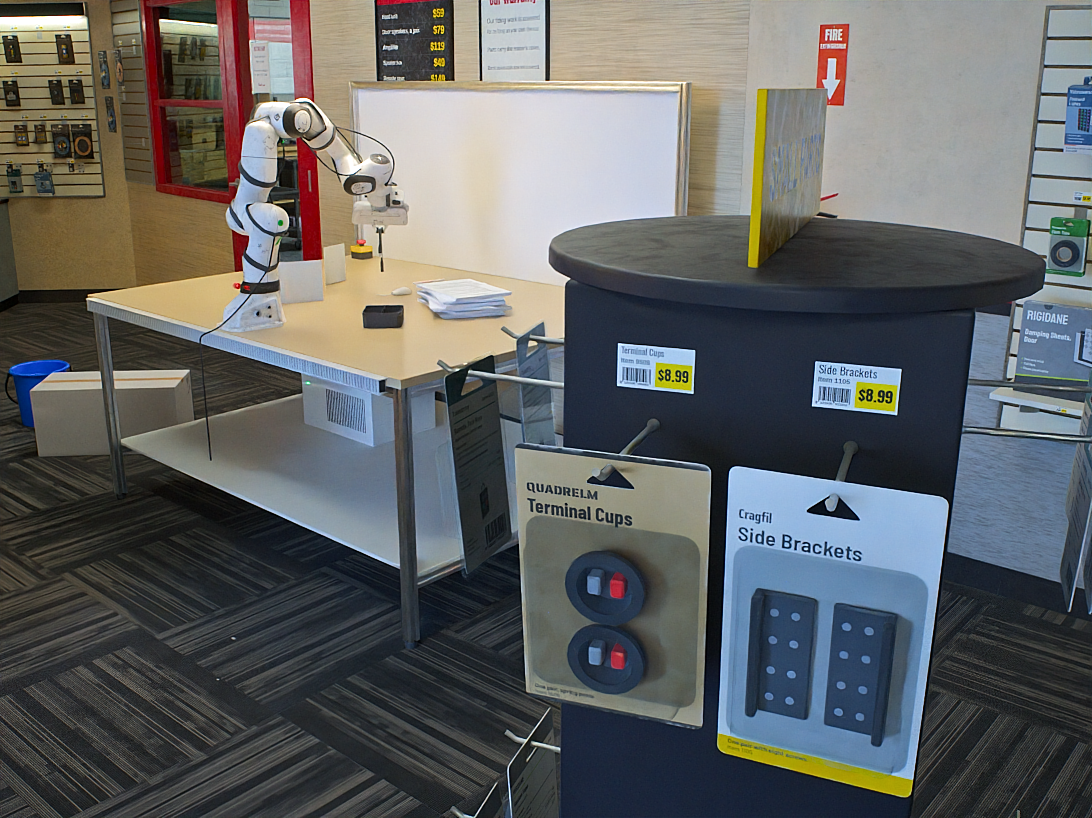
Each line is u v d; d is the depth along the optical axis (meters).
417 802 2.408
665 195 3.695
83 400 4.562
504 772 2.517
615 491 0.609
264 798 2.413
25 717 2.705
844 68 3.347
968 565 3.439
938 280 0.612
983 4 3.033
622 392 0.692
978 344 3.266
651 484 0.599
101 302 3.807
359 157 3.751
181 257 7.180
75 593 3.377
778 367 0.652
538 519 0.633
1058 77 2.930
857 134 3.370
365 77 5.199
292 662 2.991
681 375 0.674
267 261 3.376
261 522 3.943
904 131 3.269
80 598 3.345
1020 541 3.311
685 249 0.697
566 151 3.943
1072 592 0.655
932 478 0.637
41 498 4.149
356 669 2.959
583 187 3.926
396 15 4.903
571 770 0.788
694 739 0.744
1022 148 3.054
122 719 2.707
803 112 0.731
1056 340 2.937
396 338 3.264
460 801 2.413
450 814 2.369
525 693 2.848
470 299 3.520
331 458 3.938
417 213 4.552
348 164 3.694
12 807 2.360
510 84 4.021
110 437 4.087
